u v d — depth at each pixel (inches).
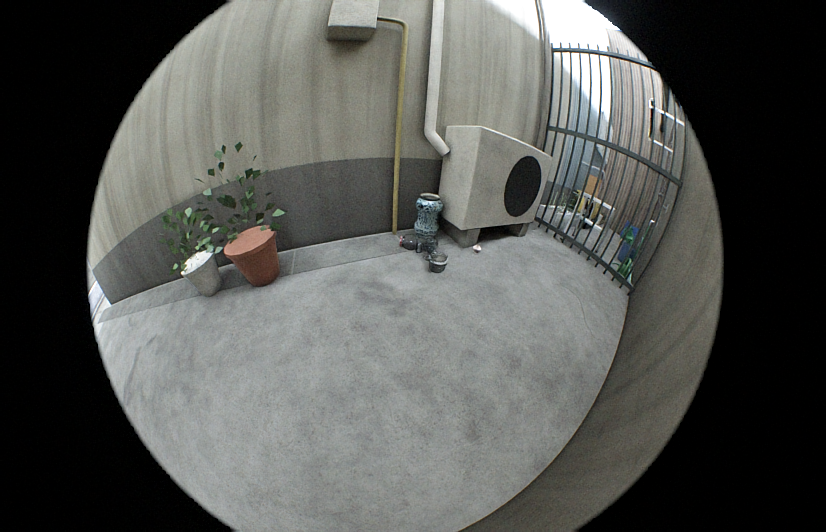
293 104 19.95
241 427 9.05
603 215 89.80
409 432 12.76
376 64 20.24
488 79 27.25
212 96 10.25
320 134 25.57
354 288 28.25
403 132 31.16
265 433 9.72
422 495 7.26
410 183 38.75
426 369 18.51
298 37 10.93
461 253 38.47
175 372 9.10
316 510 4.39
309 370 16.92
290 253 34.78
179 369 9.88
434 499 6.82
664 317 6.45
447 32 17.25
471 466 9.45
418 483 8.37
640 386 4.80
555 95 33.21
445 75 25.03
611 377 11.90
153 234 14.39
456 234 41.45
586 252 41.16
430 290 28.95
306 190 30.58
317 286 27.89
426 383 17.14
